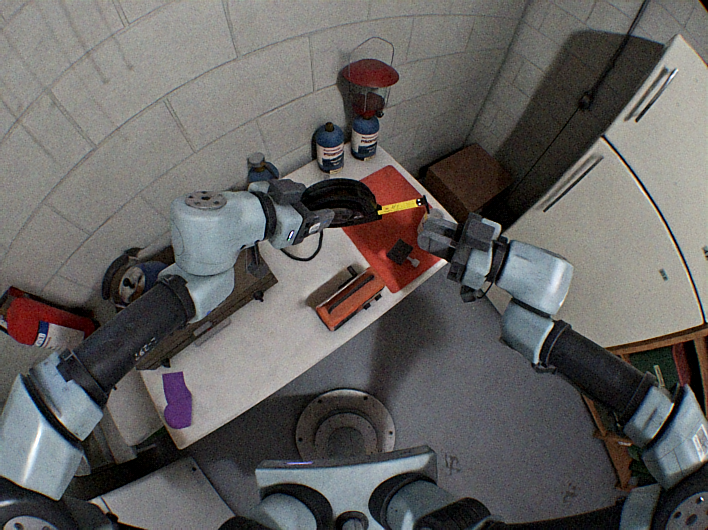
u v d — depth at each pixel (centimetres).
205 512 89.3
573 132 96.4
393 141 120.8
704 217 21.3
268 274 69.4
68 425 11.0
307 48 54.6
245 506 111.4
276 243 34.4
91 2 13.8
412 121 114.6
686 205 26.9
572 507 96.2
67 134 31.0
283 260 81.5
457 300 152.7
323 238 83.9
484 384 135.7
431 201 88.9
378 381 138.1
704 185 18.3
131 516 51.6
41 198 34.4
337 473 54.2
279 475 53.7
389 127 108.7
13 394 8.0
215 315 67.8
